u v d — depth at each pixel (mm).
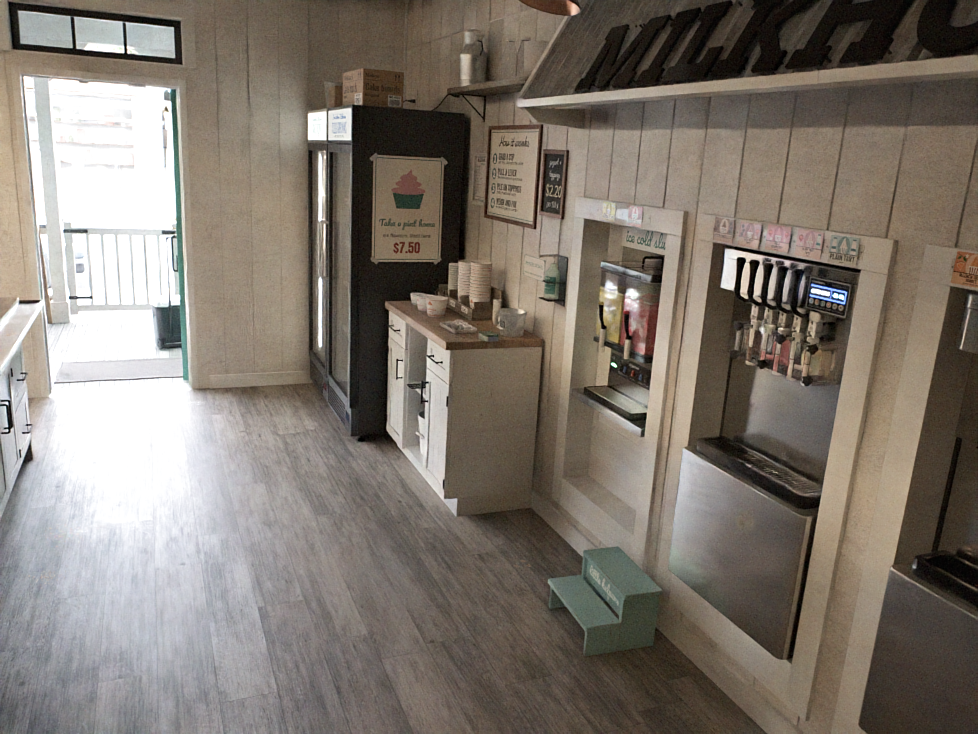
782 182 2426
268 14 5369
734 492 2611
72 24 5029
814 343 2397
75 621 2966
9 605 3041
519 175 4122
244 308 5808
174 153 5509
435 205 4717
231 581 3297
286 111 5570
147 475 4282
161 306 6722
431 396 4072
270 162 5617
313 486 4266
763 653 2584
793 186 2385
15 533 3585
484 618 3139
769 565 2477
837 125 2223
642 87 2580
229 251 5665
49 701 2541
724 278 2698
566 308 3734
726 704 2717
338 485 4298
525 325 4155
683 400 2908
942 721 1945
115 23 7138
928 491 2083
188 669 2734
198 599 3154
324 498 4128
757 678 2617
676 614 3046
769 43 2079
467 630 3053
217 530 3722
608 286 3609
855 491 2229
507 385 3923
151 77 5200
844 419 2229
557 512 3895
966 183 1882
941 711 1946
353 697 2643
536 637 3034
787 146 2399
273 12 5377
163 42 7319
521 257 4163
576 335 3648
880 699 2113
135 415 5192
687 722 2617
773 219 2468
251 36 5363
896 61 1719
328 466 4546
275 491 4177
